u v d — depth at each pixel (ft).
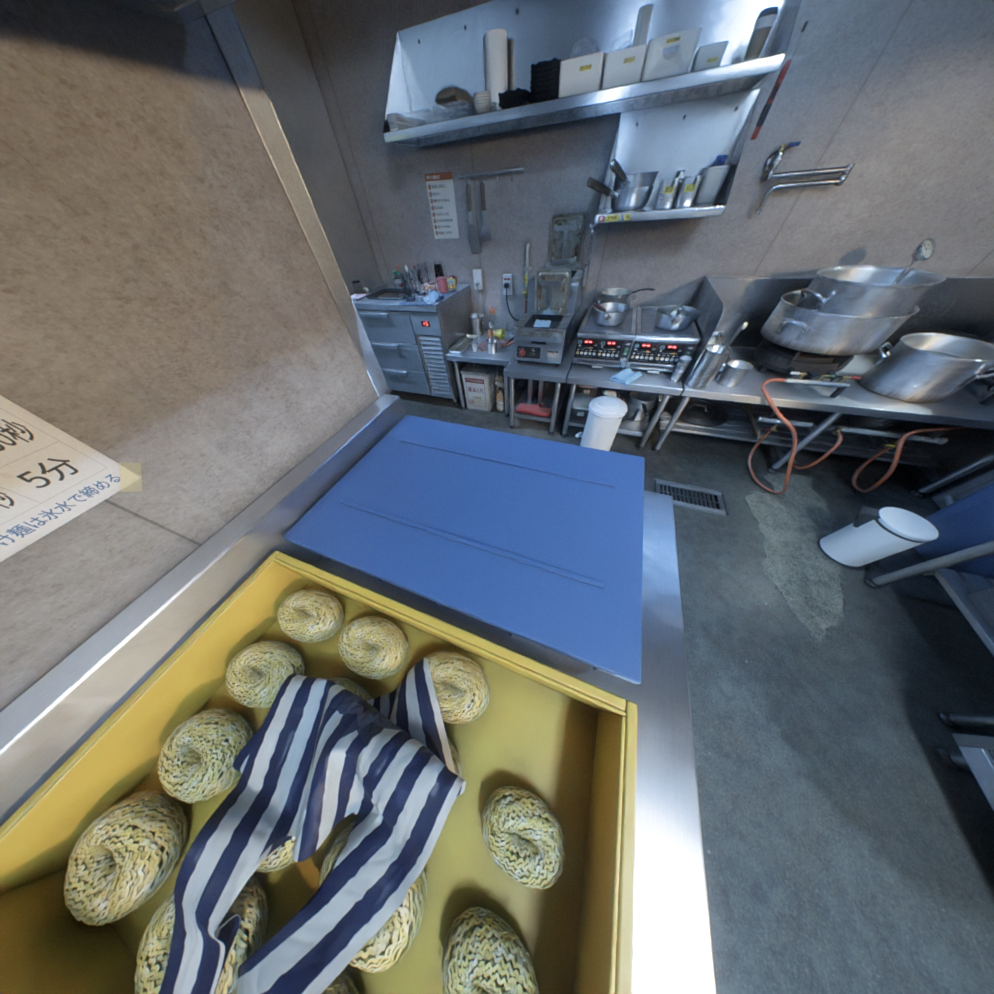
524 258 5.848
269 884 0.855
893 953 2.027
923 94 3.253
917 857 2.294
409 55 4.359
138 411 0.962
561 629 1.011
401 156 5.308
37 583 0.854
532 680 1.163
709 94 3.722
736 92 3.642
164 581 1.106
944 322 4.381
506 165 4.903
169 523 1.111
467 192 5.225
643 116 4.030
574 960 0.737
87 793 0.900
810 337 3.998
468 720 1.017
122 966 0.759
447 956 0.703
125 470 0.963
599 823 0.807
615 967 0.580
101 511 0.939
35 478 0.805
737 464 5.475
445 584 1.159
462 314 6.630
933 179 3.622
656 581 1.448
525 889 0.817
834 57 3.272
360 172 5.724
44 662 0.903
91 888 0.786
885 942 2.057
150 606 1.037
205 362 1.096
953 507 3.731
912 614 3.496
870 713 2.904
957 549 3.622
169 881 0.872
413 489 1.554
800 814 2.487
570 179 4.759
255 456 1.352
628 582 1.111
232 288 1.119
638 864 0.855
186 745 1.001
